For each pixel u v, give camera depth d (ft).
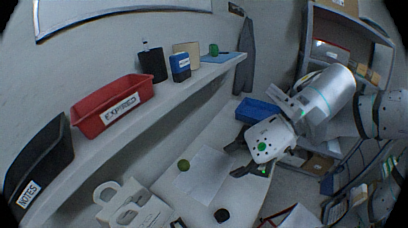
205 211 1.398
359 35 1.130
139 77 0.941
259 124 0.920
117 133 0.615
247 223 1.176
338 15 1.027
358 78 1.291
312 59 1.996
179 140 2.280
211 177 1.837
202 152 2.261
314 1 1.228
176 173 1.936
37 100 0.400
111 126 0.672
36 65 0.322
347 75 0.449
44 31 0.264
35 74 0.336
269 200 3.488
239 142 1.021
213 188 1.680
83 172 0.432
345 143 2.991
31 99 0.342
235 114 2.848
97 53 0.792
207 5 1.710
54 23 0.315
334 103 0.520
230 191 1.610
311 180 3.571
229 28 2.691
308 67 3.049
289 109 0.558
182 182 1.796
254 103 3.242
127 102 0.728
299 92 0.743
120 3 0.720
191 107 2.316
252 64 3.444
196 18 1.676
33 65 0.294
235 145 1.024
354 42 1.418
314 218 1.119
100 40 0.766
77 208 0.730
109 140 0.571
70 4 0.347
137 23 0.997
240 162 2.002
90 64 0.772
